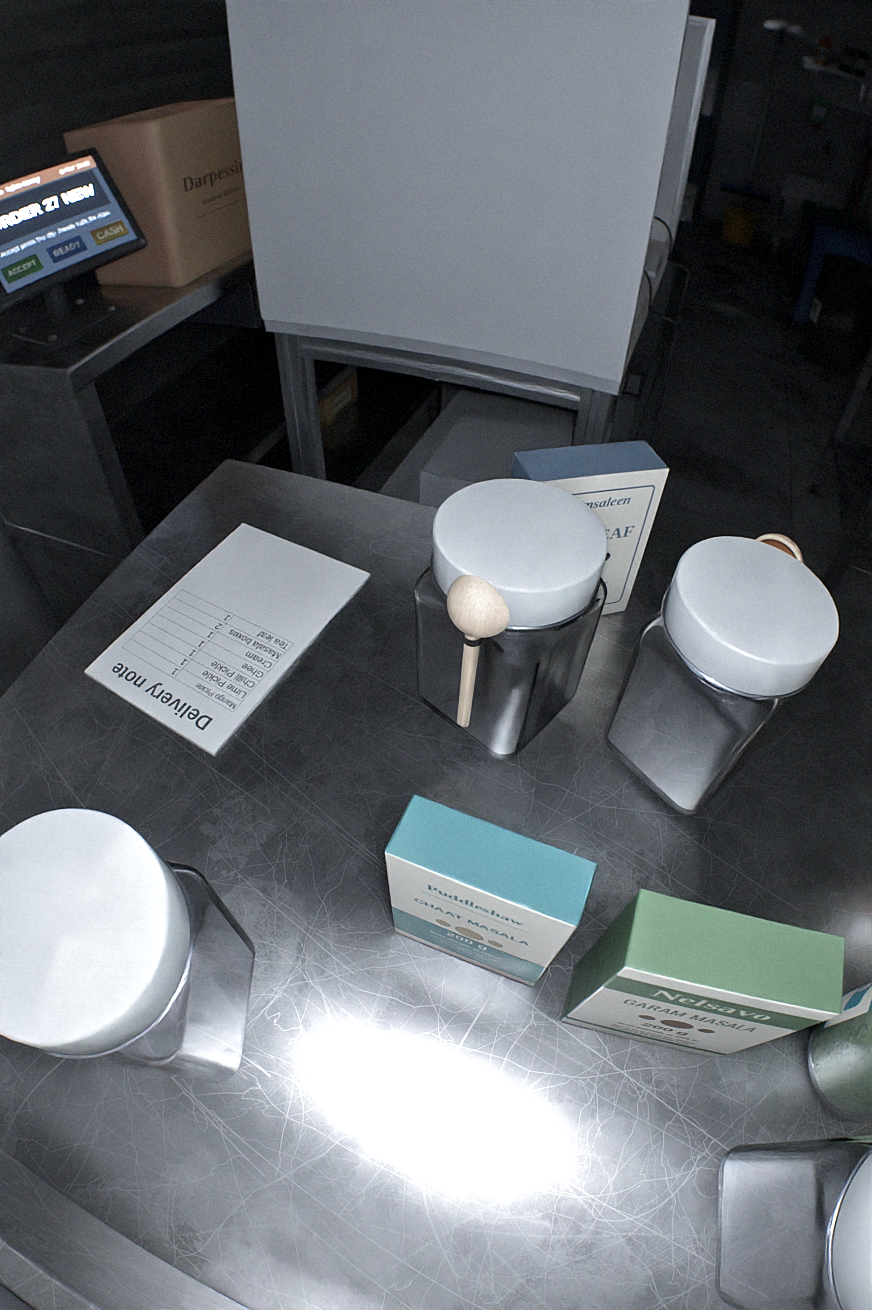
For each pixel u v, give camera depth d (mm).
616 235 734
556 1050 345
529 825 434
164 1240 268
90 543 1074
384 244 854
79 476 938
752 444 2308
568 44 567
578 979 342
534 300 847
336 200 819
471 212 777
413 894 317
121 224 780
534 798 447
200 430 1321
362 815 436
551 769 461
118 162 767
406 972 373
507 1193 295
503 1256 273
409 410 1967
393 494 1635
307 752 465
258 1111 318
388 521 621
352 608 550
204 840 420
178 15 962
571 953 381
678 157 1258
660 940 250
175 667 504
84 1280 195
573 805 444
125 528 993
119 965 217
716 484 2120
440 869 283
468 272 848
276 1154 304
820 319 2719
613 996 282
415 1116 321
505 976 372
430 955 380
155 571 576
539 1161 306
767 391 2613
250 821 431
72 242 735
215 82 1153
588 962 329
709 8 3234
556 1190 295
